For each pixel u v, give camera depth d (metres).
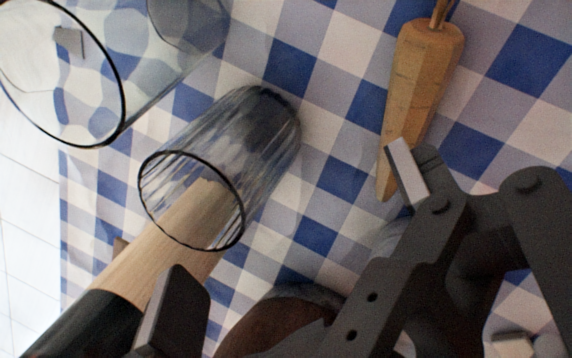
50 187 1.734
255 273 0.432
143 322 0.161
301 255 0.399
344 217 0.362
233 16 0.309
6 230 1.985
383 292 0.100
